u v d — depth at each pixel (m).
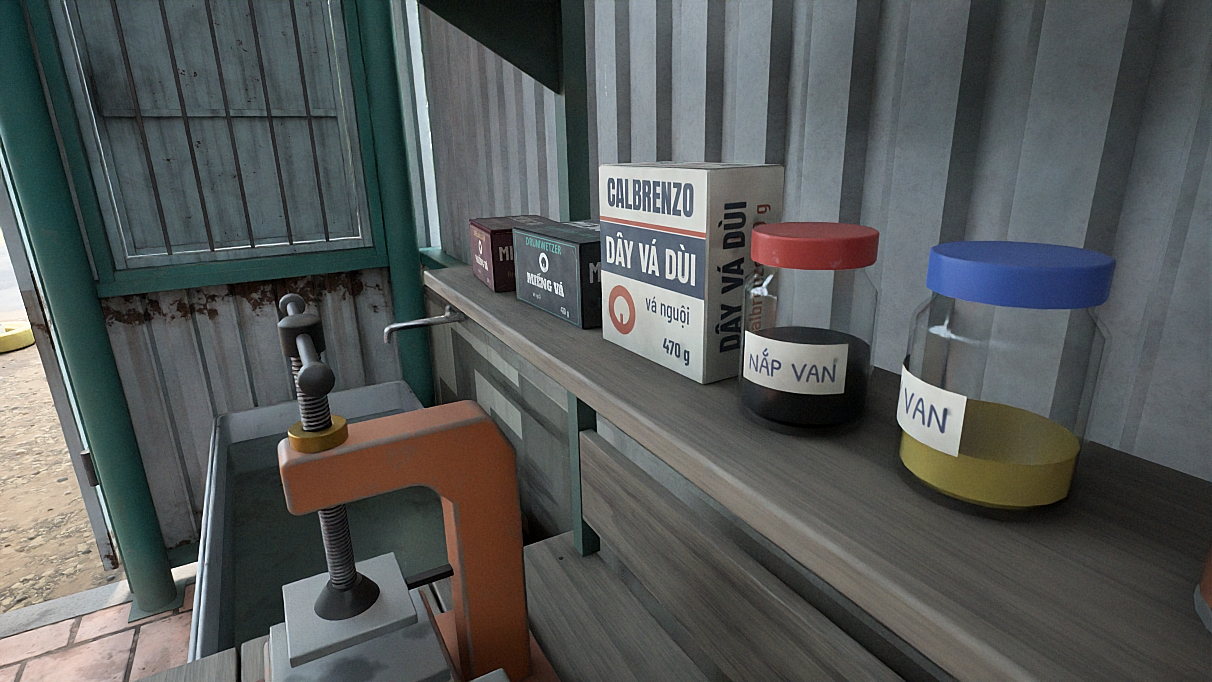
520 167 1.555
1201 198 0.446
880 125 0.681
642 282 0.431
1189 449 0.474
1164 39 0.465
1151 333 0.484
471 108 1.824
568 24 0.740
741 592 0.603
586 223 0.612
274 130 2.091
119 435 1.918
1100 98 0.487
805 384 0.312
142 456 2.120
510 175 1.617
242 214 2.107
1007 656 0.186
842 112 0.695
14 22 1.597
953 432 0.248
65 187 1.736
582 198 0.804
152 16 1.872
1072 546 0.235
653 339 0.432
